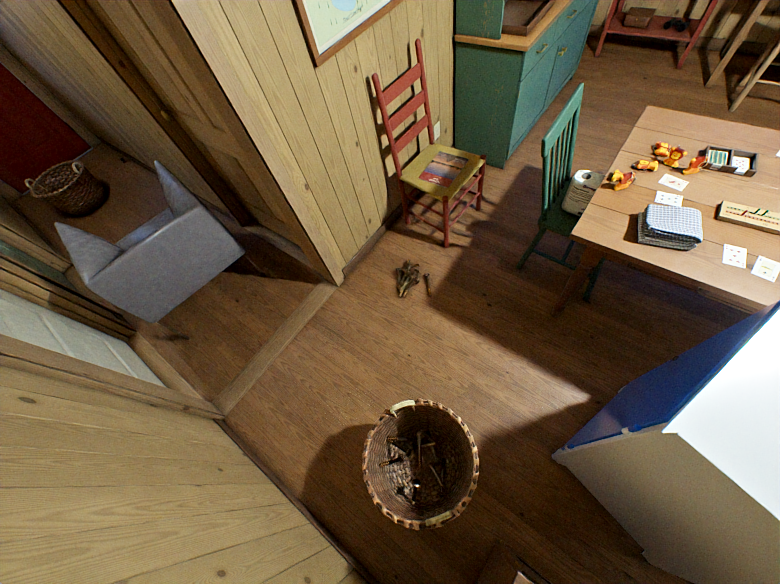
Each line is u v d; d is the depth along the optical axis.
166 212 2.167
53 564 0.578
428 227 2.375
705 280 1.096
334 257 2.067
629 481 1.017
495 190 2.454
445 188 1.924
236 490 1.281
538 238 1.816
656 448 0.790
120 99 2.027
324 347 2.022
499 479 1.537
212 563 0.846
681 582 1.275
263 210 2.311
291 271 2.368
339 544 1.480
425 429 1.687
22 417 0.838
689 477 0.751
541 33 1.857
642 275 1.935
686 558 1.012
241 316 2.237
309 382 1.923
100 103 2.419
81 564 0.611
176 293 1.929
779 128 2.329
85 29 1.514
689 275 1.114
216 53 1.041
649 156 1.407
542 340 1.833
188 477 1.126
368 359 1.938
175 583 0.716
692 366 0.935
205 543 0.894
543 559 1.371
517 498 1.490
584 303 1.904
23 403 0.885
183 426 1.466
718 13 2.717
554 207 1.724
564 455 1.375
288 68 1.269
